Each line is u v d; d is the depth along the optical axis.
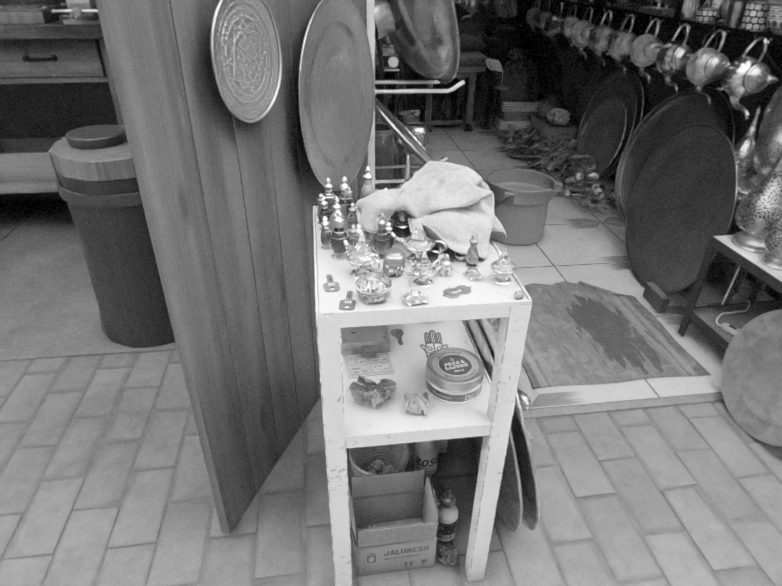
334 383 0.779
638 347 1.767
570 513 1.235
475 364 0.930
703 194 1.850
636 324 1.880
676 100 2.488
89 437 1.409
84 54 1.968
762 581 1.104
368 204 0.859
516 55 3.869
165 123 0.754
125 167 1.461
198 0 0.772
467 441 1.422
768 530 1.203
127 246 1.571
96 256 1.603
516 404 0.928
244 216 0.987
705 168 1.857
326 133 1.185
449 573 1.111
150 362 1.674
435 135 3.896
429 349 1.038
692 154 1.935
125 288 1.635
